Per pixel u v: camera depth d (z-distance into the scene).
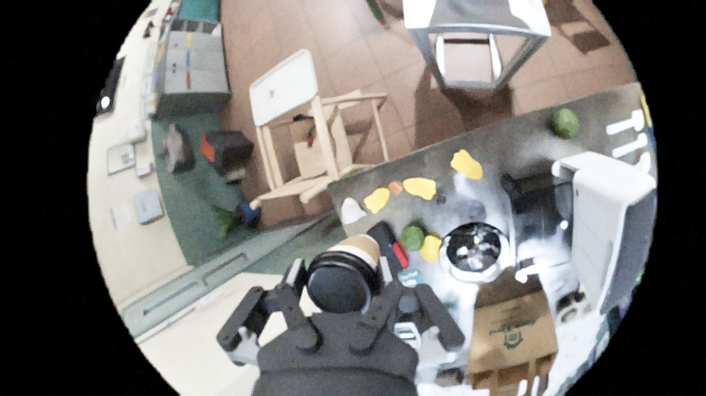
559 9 0.687
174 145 1.436
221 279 0.817
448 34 1.140
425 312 0.112
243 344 0.080
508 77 0.759
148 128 1.347
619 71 0.537
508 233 0.445
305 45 1.565
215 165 1.741
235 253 1.363
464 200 0.473
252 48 1.818
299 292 0.145
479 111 1.206
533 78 0.995
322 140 0.844
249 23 1.766
